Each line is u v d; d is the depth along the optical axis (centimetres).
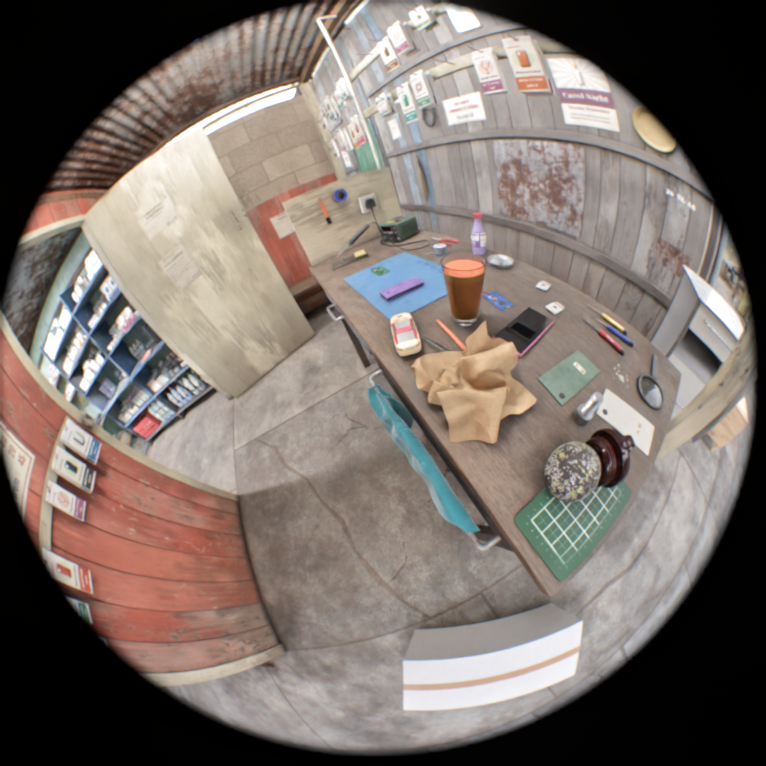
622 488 16.6
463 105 87.4
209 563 61.4
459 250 70.8
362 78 113.2
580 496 16.0
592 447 18.9
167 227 77.4
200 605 38.8
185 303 111.6
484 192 156.0
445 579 66.2
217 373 152.2
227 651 26.8
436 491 32.3
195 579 47.7
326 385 155.2
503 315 44.7
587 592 34.6
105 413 114.8
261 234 150.4
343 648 49.7
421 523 85.7
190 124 49.3
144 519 45.1
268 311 157.9
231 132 81.8
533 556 17.7
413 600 63.0
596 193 65.1
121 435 145.5
